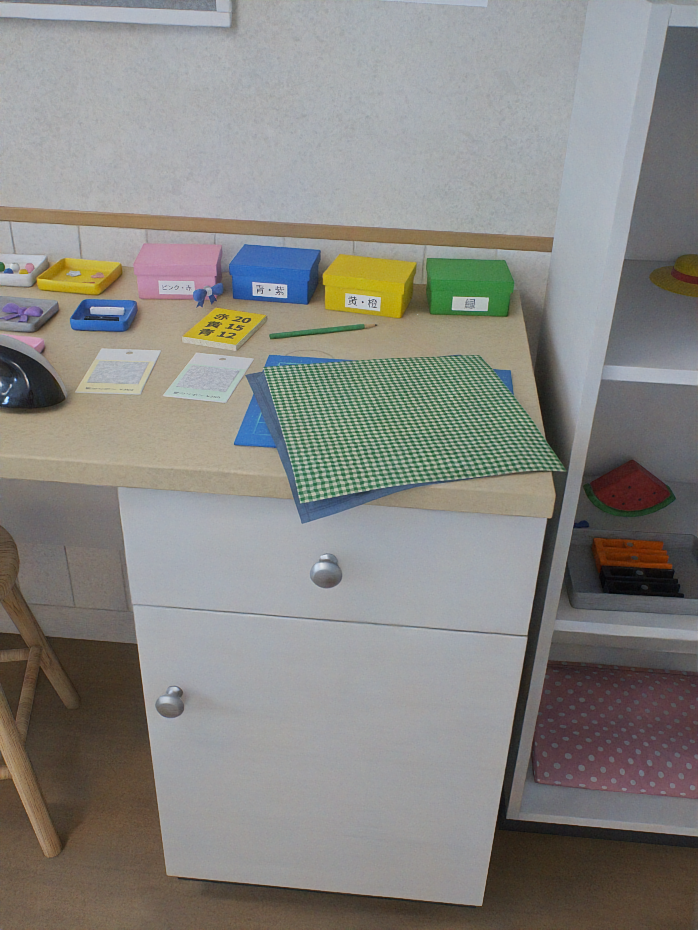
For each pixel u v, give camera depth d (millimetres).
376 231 1346
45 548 1715
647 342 1071
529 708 1276
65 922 1322
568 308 1153
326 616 1023
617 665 1668
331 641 1042
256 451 949
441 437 974
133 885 1375
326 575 952
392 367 1117
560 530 1117
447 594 992
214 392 1057
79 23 1237
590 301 1008
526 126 1256
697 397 1432
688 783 1425
